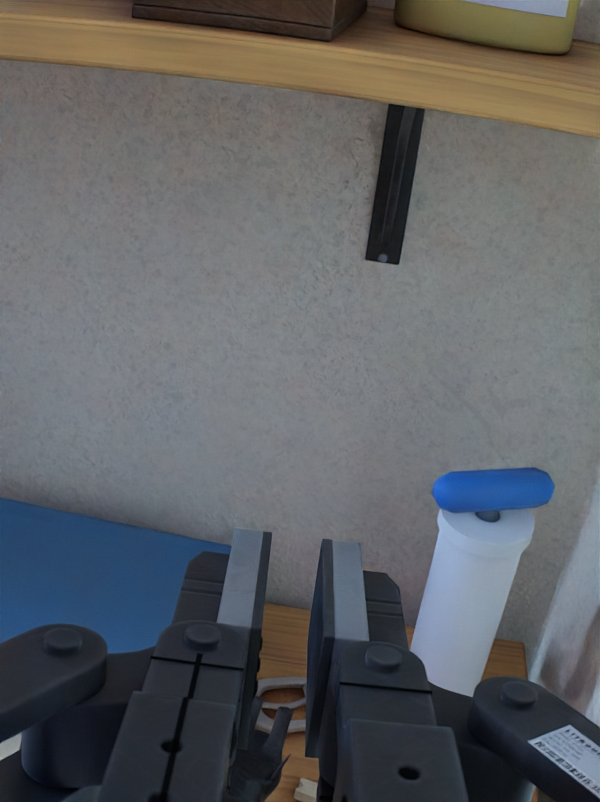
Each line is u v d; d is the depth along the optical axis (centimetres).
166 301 64.6
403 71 39.1
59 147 60.0
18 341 67.6
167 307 64.9
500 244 59.9
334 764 13.1
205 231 61.8
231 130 58.2
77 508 74.6
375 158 58.1
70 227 62.7
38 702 11.4
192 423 69.3
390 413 67.0
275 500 71.9
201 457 70.7
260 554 16.0
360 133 57.4
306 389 66.8
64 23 39.6
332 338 64.6
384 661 12.8
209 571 16.1
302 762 61.1
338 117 57.0
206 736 10.2
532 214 58.6
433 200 59.0
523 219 58.8
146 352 66.8
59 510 70.4
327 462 69.6
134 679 12.8
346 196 59.5
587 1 51.7
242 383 67.2
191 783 9.4
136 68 40.4
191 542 69.0
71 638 12.4
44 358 68.0
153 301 64.8
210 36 39.3
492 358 63.9
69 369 68.2
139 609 62.6
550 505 69.2
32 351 67.9
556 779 11.1
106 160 60.1
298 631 71.8
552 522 70.0
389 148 57.1
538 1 43.0
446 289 61.8
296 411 67.8
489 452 67.6
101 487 73.2
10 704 11.0
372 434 68.0
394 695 12.3
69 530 68.7
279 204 60.3
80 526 69.2
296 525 72.8
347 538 72.9
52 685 11.5
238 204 60.6
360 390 66.3
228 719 10.6
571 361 63.3
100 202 61.6
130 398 68.9
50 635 12.3
